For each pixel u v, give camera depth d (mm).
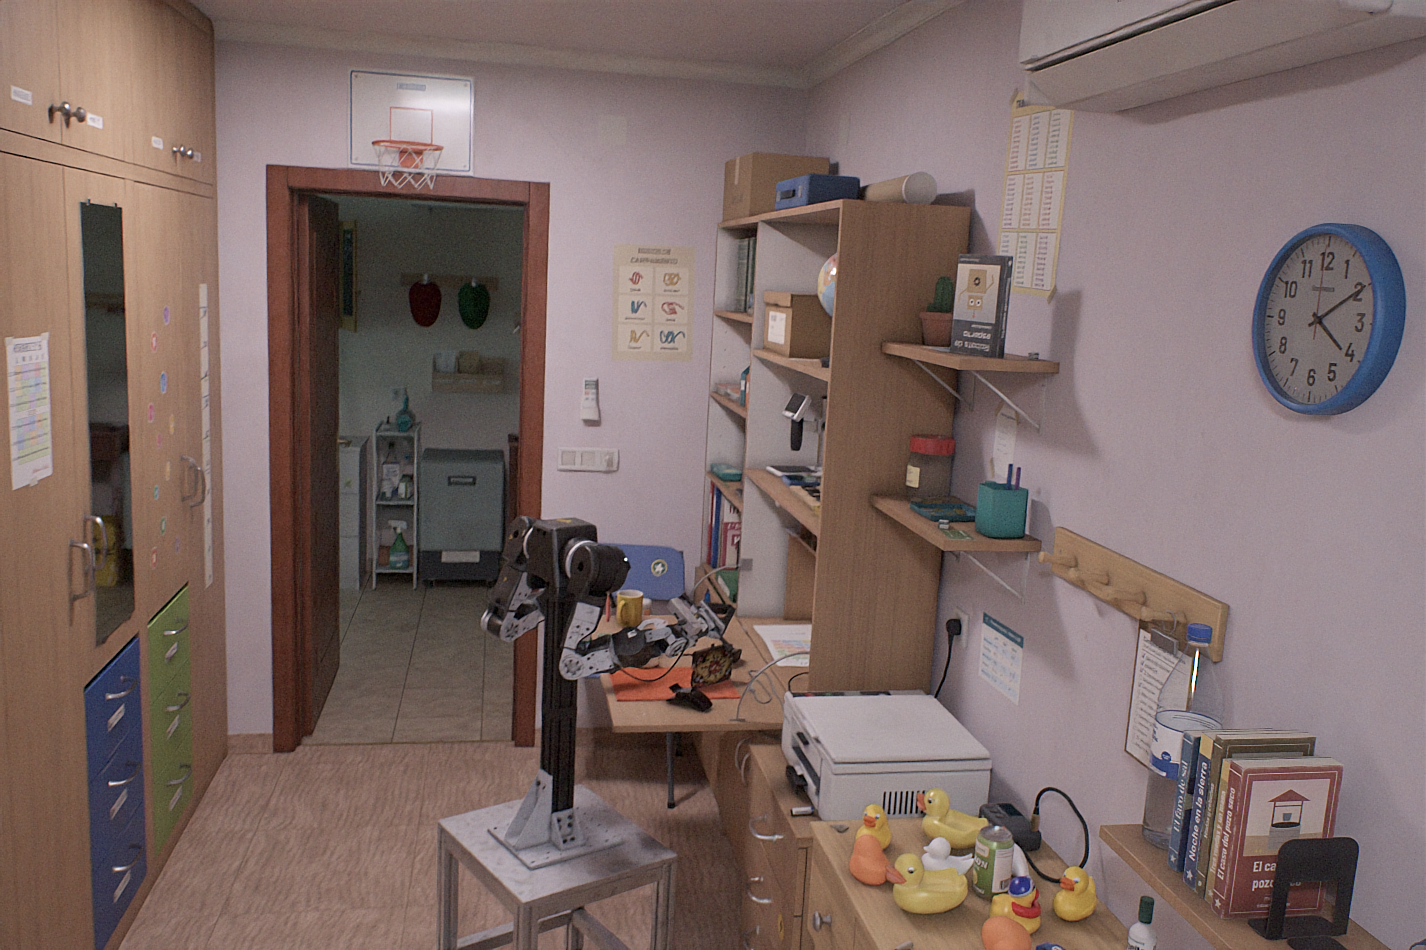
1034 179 2428
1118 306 2090
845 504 2785
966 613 2723
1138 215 2031
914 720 2586
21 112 2325
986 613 2621
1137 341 2026
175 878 3416
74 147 2617
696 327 4317
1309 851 1404
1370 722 1471
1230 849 1444
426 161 4035
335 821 3810
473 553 6505
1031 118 2448
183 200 3520
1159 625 1912
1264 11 1447
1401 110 1441
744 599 3713
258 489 4138
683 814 3988
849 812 2396
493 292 6690
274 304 4031
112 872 2982
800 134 4262
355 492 6343
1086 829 2125
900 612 2859
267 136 3943
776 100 4225
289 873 3477
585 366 4269
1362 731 1484
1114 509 2090
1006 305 2299
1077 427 2229
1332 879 1417
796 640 3502
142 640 3199
